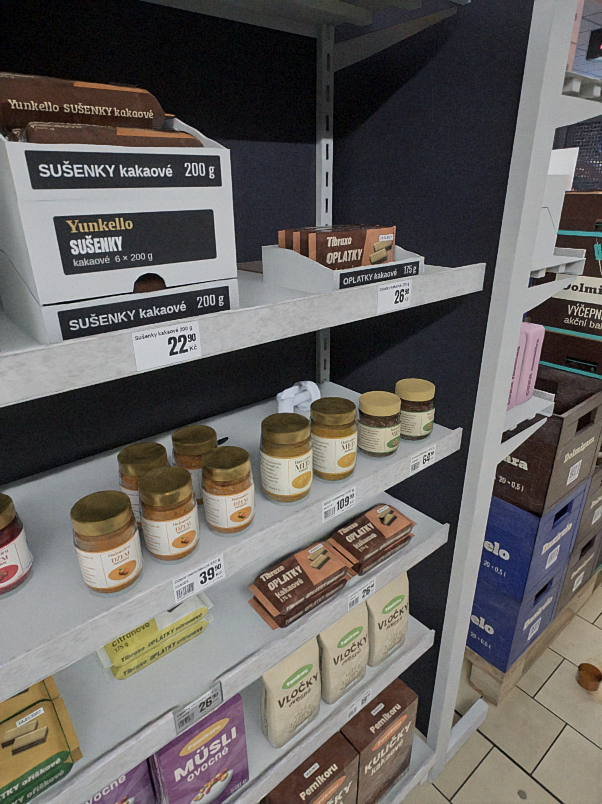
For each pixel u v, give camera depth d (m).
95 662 0.744
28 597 0.574
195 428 0.730
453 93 0.807
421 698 1.303
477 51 0.761
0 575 0.556
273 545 0.677
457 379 0.950
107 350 0.448
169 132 0.470
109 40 0.704
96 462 0.855
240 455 0.655
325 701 0.984
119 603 0.544
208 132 0.836
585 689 1.559
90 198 0.423
